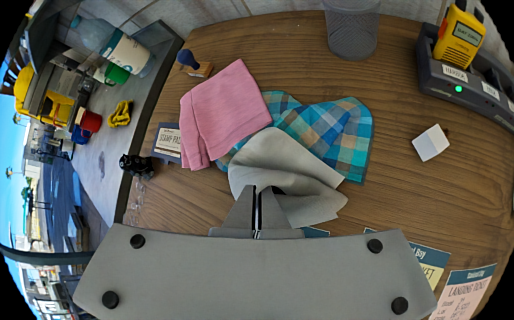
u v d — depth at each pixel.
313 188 0.143
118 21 0.415
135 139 0.458
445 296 0.114
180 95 0.384
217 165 0.285
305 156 0.224
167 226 0.325
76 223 2.270
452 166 0.156
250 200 0.107
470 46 0.086
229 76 0.321
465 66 0.117
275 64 0.295
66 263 1.385
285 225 0.089
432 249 0.148
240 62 0.322
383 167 0.199
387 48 0.217
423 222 0.163
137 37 0.487
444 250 0.139
